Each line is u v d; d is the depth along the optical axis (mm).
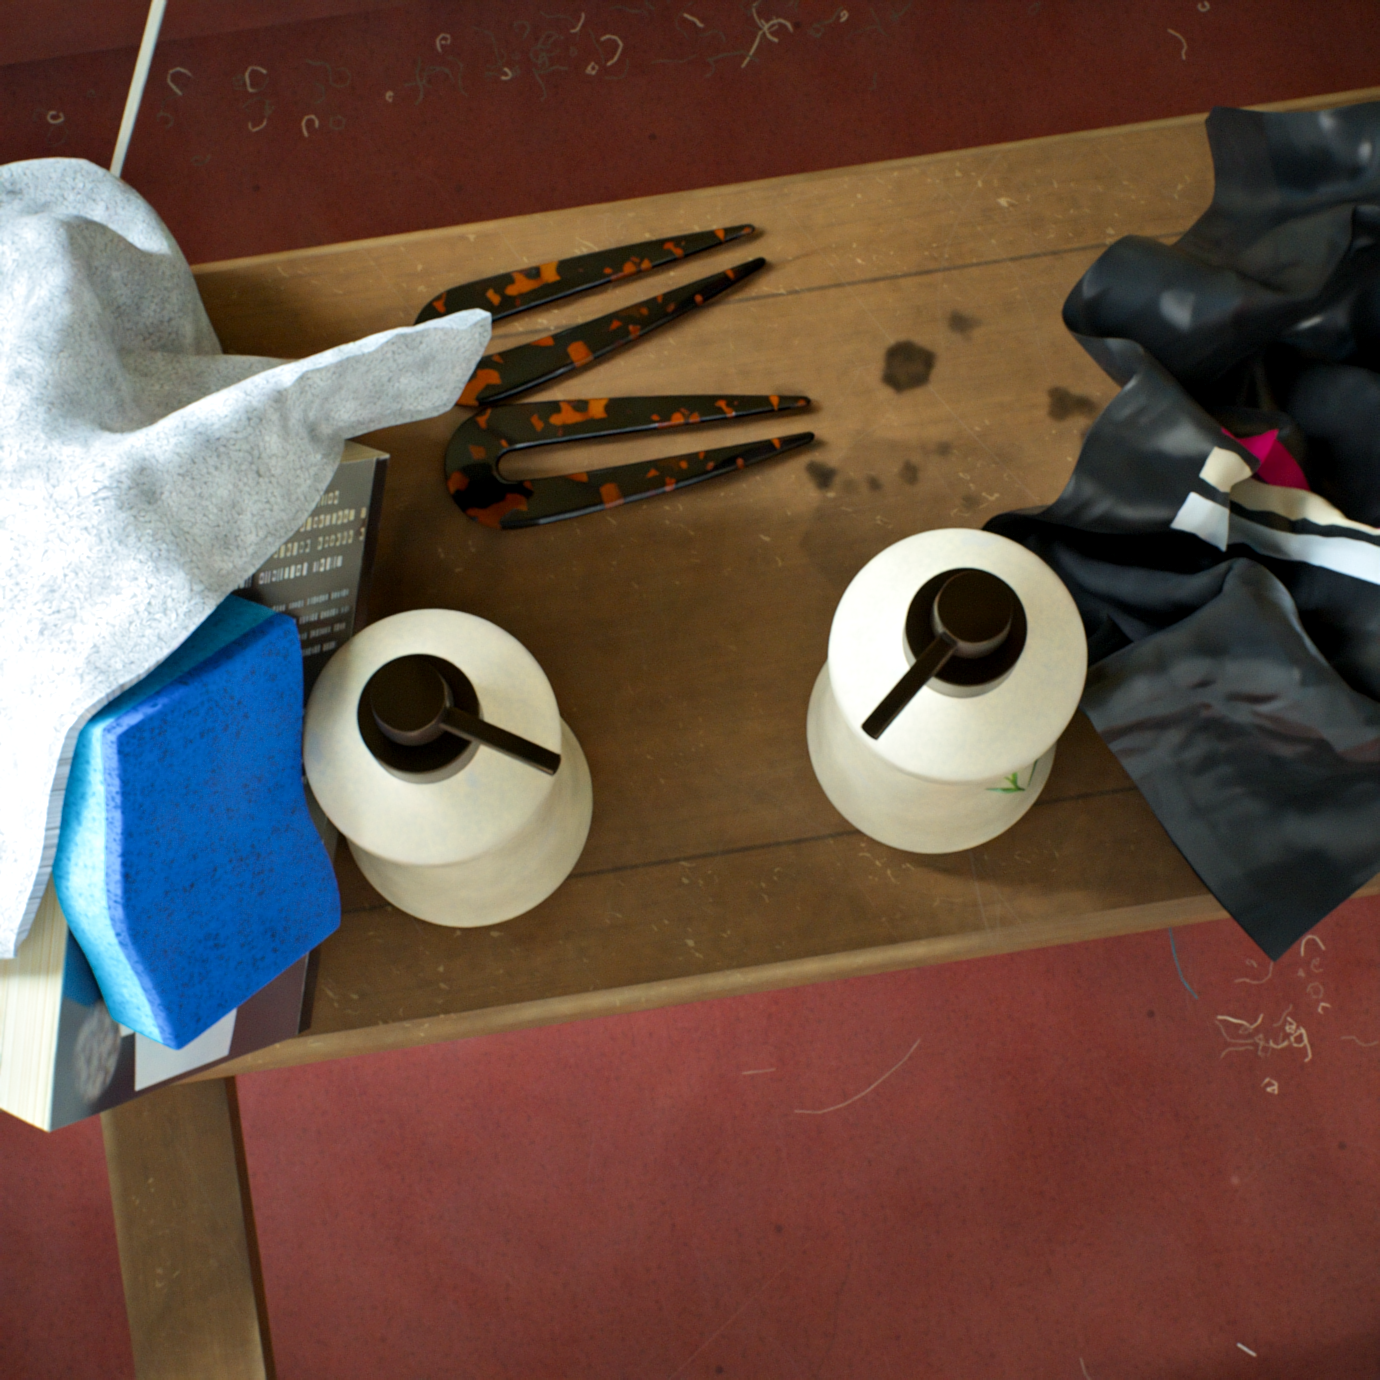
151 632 731
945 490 916
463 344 825
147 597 732
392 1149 1421
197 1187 1031
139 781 728
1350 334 918
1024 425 920
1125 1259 1409
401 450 920
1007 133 1522
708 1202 1415
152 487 737
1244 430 878
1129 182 936
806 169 1519
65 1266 1411
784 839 895
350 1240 1413
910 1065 1428
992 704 765
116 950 751
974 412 921
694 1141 1421
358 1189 1418
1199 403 908
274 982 841
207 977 771
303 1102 1426
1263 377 917
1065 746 900
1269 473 890
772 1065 1428
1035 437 920
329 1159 1420
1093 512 856
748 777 899
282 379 771
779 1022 1432
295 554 794
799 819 896
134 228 861
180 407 813
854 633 778
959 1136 1421
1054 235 933
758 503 916
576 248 933
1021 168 937
